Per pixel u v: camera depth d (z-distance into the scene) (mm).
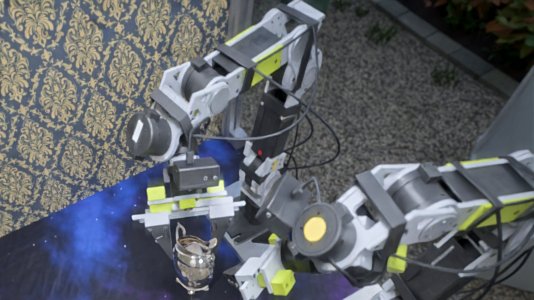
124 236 1157
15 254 1137
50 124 1009
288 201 568
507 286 2015
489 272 1997
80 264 1117
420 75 2737
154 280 1088
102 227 1173
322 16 761
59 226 1178
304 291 1061
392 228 484
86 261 1121
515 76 2662
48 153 1060
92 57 951
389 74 2754
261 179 988
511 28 2519
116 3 901
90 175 1177
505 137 2078
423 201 509
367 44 2905
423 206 507
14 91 915
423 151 2434
